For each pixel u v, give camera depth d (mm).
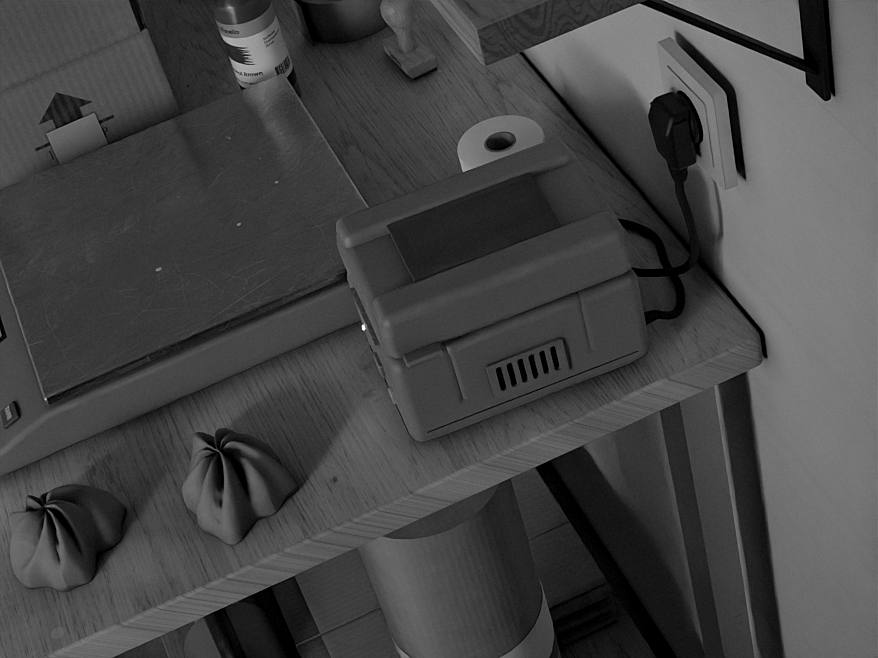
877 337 1084
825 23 960
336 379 1351
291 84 1613
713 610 1528
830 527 1339
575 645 1953
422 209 1262
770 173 1141
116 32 1555
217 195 1453
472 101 1574
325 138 1581
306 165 1457
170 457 1328
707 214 1302
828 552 1371
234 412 1349
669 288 1344
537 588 1623
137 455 1337
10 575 1275
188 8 1798
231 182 1462
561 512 2008
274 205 1427
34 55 1534
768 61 1062
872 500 1220
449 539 1478
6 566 1283
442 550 1485
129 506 1300
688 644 2049
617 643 1942
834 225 1073
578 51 1444
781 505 1440
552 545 1974
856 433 1194
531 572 1601
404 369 1217
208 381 1360
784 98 1063
